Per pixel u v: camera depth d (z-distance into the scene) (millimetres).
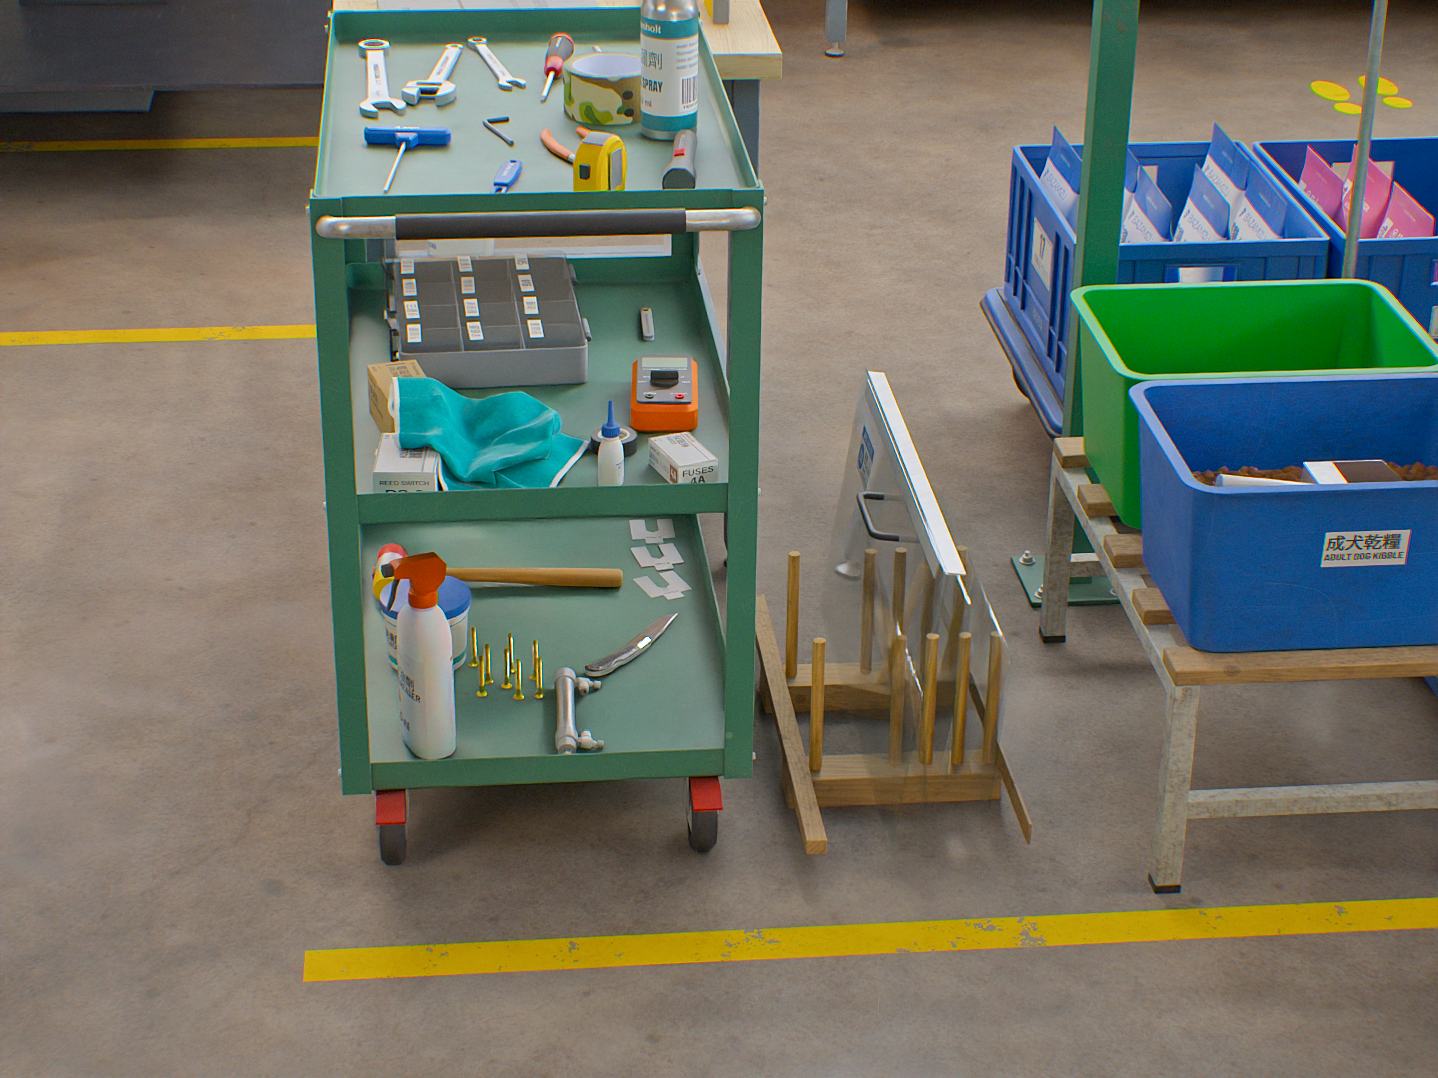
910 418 4480
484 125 3195
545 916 3154
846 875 3239
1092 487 3527
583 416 3288
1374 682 3685
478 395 3343
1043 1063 2914
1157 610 3218
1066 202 4177
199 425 4419
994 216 5396
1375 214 4223
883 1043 2942
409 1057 2910
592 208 2879
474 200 2862
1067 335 4029
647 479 3126
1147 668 3713
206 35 5663
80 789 3396
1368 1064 2920
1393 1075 2903
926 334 4819
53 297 4931
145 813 3347
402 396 3168
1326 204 4230
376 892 3195
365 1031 2950
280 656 3715
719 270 5101
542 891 3201
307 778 3426
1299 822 3360
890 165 5680
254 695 3616
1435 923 3163
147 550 4004
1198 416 3288
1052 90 6185
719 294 4987
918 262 5153
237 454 4318
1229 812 3175
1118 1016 2992
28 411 4462
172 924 3131
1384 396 3303
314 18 5793
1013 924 3149
